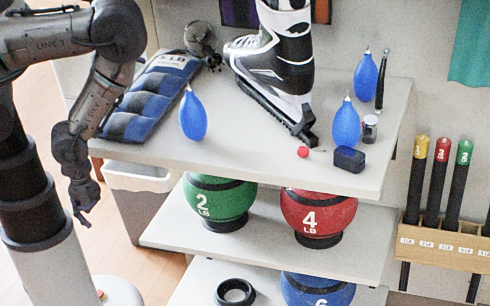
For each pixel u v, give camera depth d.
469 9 1.269
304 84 1.192
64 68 2.200
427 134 1.566
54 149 1.072
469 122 1.517
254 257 1.602
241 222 1.685
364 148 1.268
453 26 1.370
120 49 0.965
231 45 1.327
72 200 1.170
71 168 1.110
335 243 1.635
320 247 1.623
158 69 1.448
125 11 0.945
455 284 1.890
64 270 1.432
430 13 1.363
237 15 1.416
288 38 1.140
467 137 1.545
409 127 1.565
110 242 2.287
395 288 1.962
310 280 1.690
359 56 1.469
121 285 1.764
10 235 1.354
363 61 1.330
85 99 1.040
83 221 1.216
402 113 1.363
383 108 1.376
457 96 1.479
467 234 1.644
